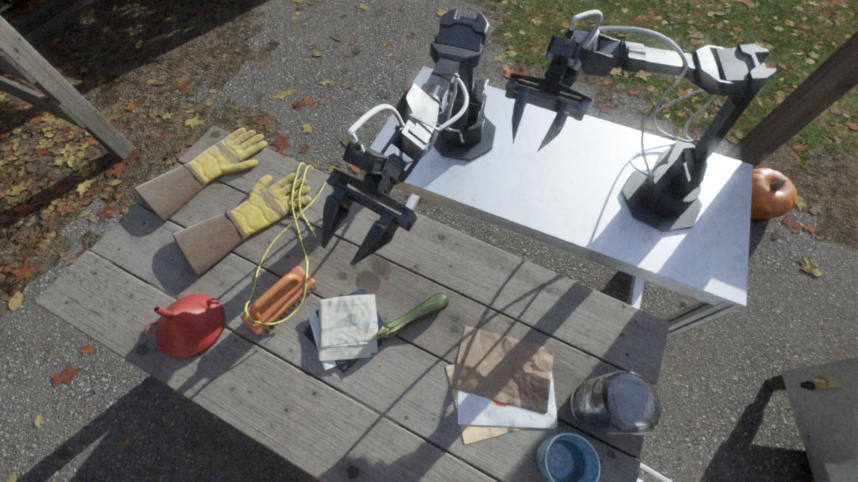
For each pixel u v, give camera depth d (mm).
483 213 1065
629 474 700
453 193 1079
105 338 810
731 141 2116
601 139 1175
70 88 1695
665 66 695
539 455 685
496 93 1265
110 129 1914
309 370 782
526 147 1158
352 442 722
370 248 559
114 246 911
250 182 999
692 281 959
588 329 824
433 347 805
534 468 704
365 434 728
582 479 645
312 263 893
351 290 862
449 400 757
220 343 806
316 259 898
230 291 860
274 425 735
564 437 664
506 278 878
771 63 2421
